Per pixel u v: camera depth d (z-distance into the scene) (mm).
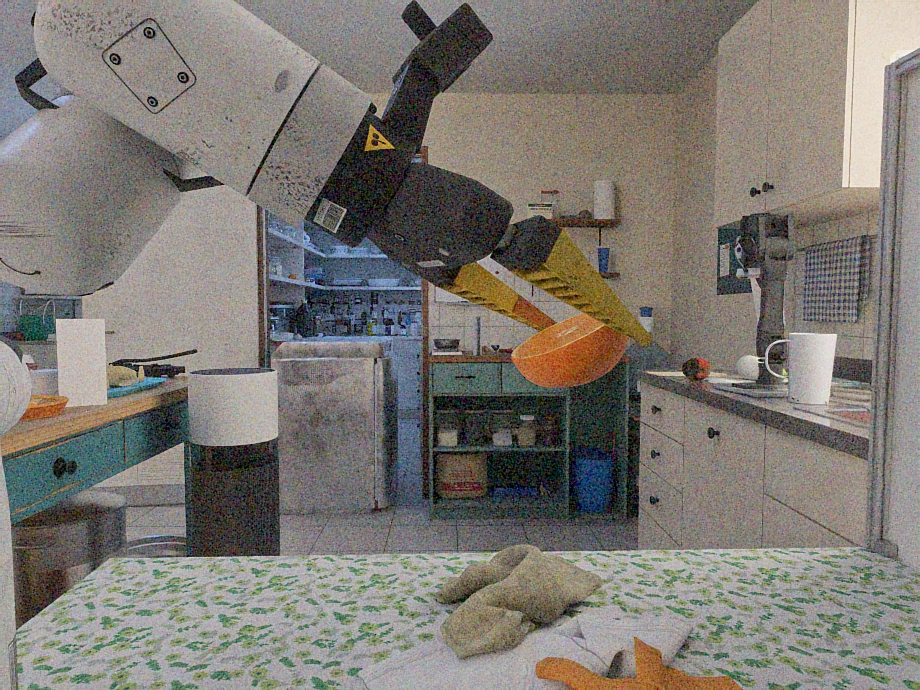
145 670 584
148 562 838
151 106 266
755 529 1512
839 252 2041
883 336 857
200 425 1669
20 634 649
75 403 1499
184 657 606
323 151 280
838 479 1190
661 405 2178
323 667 589
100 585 767
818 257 2157
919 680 569
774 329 1686
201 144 277
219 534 1674
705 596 738
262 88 268
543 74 3369
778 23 1911
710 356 3189
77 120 292
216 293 3618
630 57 3145
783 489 1385
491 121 3670
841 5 1605
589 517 3392
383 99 3656
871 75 1585
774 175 1935
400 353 6625
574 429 3774
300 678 571
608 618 642
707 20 2748
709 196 3202
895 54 1581
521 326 3741
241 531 1686
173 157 325
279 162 279
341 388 3423
